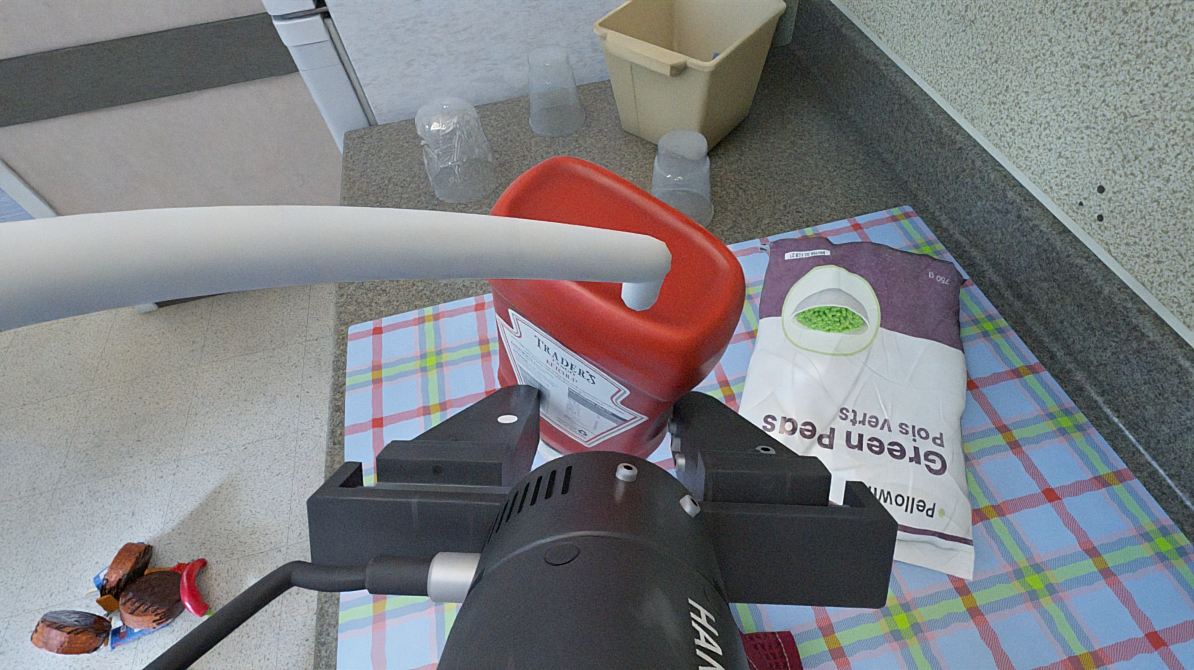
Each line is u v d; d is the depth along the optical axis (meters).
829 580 0.154
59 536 1.440
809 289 0.489
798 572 0.153
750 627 0.392
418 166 0.717
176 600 1.274
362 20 0.696
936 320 0.469
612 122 0.744
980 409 0.475
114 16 1.263
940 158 0.588
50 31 1.257
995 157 0.540
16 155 1.432
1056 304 0.493
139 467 1.539
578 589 0.095
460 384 0.523
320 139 1.581
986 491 0.435
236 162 1.575
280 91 1.462
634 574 0.100
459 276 0.059
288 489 1.473
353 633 0.407
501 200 0.175
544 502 0.127
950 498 0.402
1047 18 0.465
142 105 1.412
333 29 0.704
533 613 0.091
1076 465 0.442
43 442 1.605
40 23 1.242
